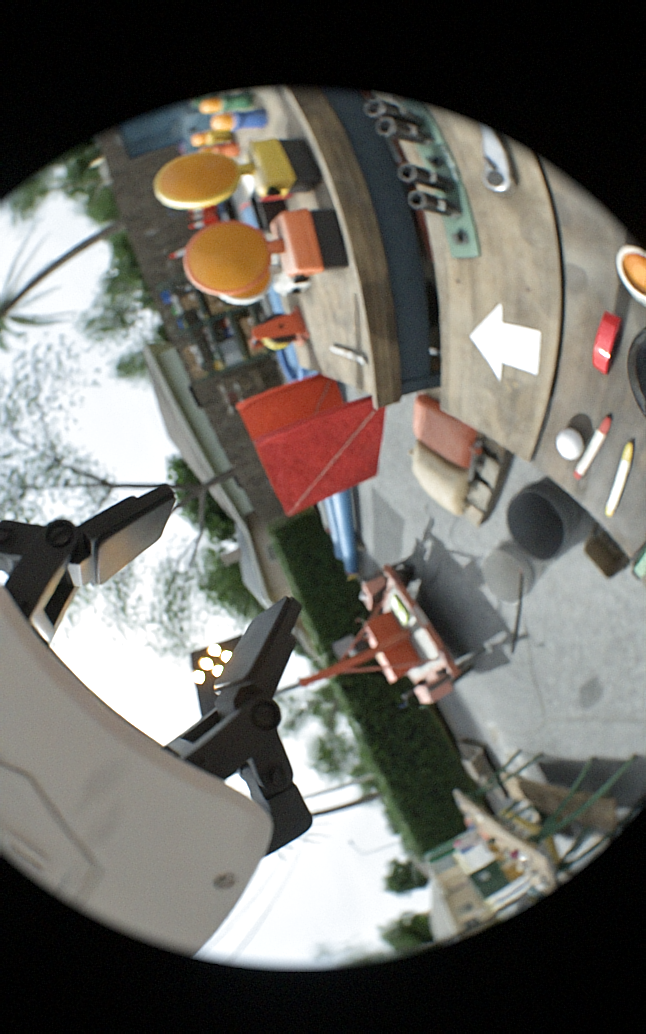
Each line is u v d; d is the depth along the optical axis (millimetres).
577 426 185
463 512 1401
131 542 76
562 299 98
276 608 91
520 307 165
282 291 685
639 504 112
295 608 89
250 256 303
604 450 152
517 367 238
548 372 190
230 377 4370
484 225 99
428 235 387
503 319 206
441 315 310
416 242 262
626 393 84
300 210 224
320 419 667
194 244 247
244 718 54
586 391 145
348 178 132
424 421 1150
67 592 58
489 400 330
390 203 185
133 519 69
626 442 111
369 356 451
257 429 994
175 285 2617
